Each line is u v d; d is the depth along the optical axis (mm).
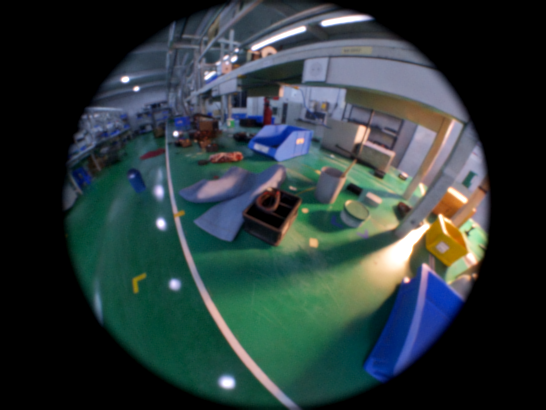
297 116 3538
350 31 1296
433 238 259
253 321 158
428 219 402
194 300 707
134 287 630
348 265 245
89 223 885
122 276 651
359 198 455
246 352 120
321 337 141
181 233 265
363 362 100
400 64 138
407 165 1878
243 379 370
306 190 450
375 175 663
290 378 93
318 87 2729
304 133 664
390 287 199
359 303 182
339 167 680
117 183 1644
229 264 230
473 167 927
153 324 492
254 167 559
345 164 736
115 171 2015
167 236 1066
